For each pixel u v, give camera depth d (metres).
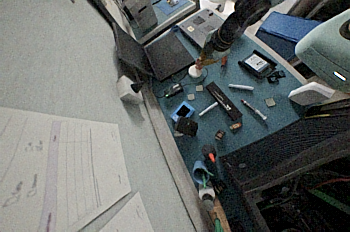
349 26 0.178
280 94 0.311
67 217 0.068
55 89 0.114
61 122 0.105
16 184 0.055
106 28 0.418
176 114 0.397
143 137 0.269
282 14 0.855
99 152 0.133
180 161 0.374
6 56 0.079
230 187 0.296
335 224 0.168
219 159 0.330
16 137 0.064
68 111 0.120
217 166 0.326
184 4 0.597
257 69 0.345
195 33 0.470
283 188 0.227
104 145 0.147
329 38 0.189
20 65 0.086
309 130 0.190
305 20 0.764
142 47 0.530
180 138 0.395
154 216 0.156
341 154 0.120
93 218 0.084
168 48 0.513
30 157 0.067
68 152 0.097
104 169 0.126
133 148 0.208
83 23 0.249
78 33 0.210
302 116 0.272
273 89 0.323
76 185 0.088
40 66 0.105
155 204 0.175
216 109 0.376
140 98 0.305
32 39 0.107
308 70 0.354
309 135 0.177
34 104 0.086
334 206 0.153
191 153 0.366
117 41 0.325
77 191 0.086
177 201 0.247
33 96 0.088
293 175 0.135
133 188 0.153
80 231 0.070
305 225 0.194
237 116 0.329
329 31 0.192
